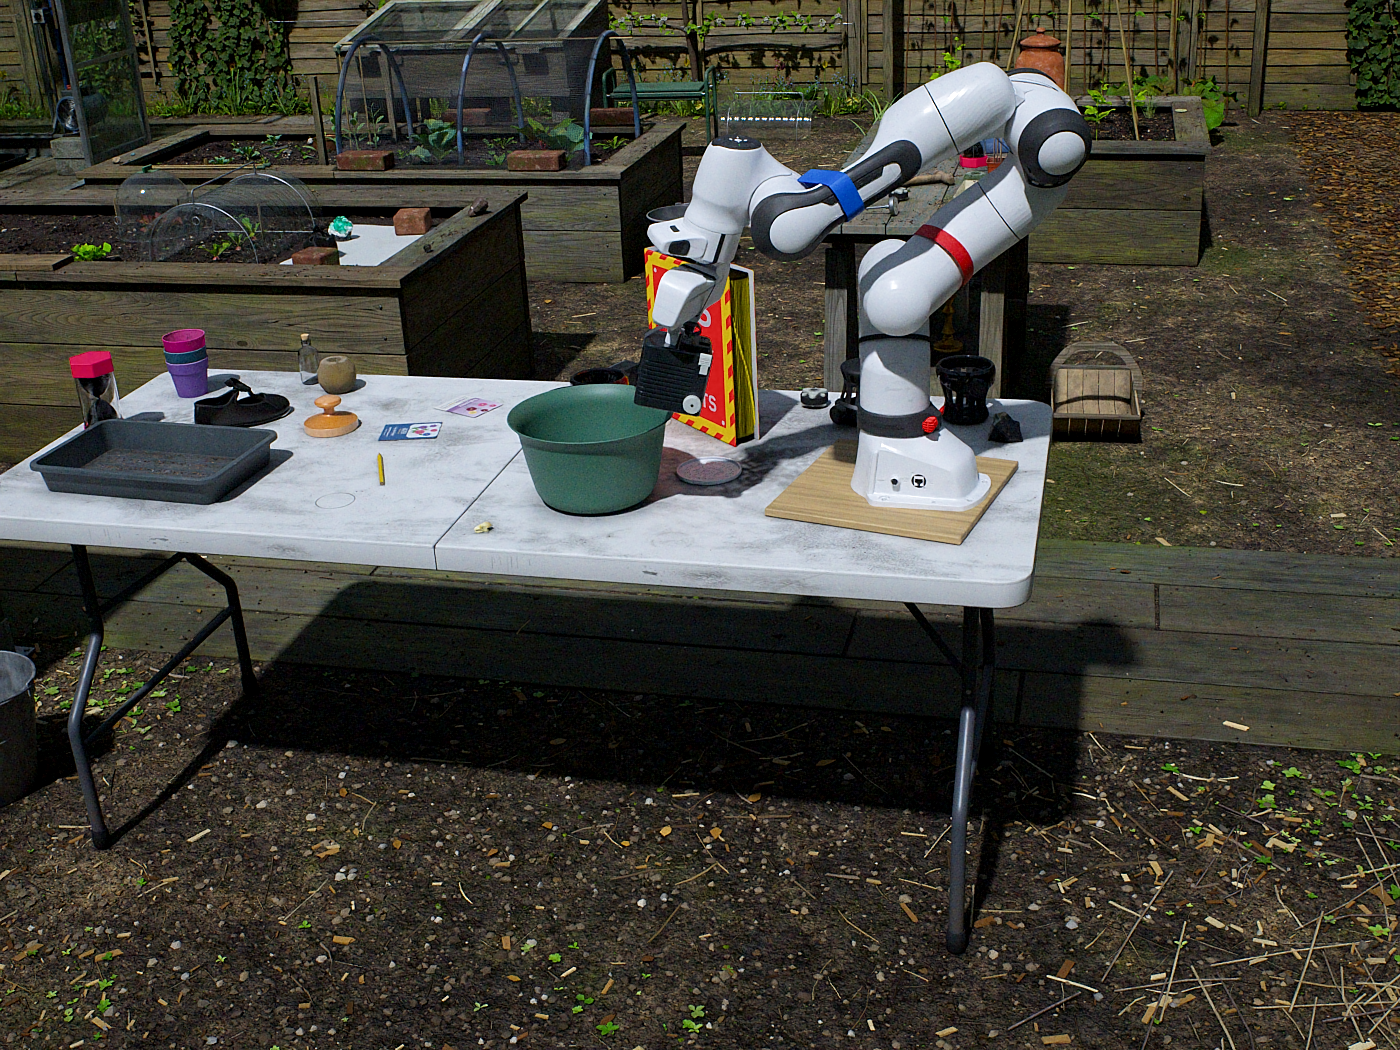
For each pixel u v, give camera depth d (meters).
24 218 5.627
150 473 2.844
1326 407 4.905
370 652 3.754
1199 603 3.783
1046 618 3.755
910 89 9.671
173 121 10.609
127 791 3.263
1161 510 4.268
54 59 9.345
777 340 5.728
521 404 2.665
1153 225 6.334
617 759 3.289
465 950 2.760
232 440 2.894
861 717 3.402
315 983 2.698
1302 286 6.036
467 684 3.596
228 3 10.416
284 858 3.029
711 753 3.296
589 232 6.439
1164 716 3.339
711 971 2.682
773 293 6.281
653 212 6.591
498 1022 2.592
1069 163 2.268
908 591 2.359
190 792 3.249
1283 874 2.831
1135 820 3.005
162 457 2.913
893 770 3.209
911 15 9.507
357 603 3.991
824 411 2.981
